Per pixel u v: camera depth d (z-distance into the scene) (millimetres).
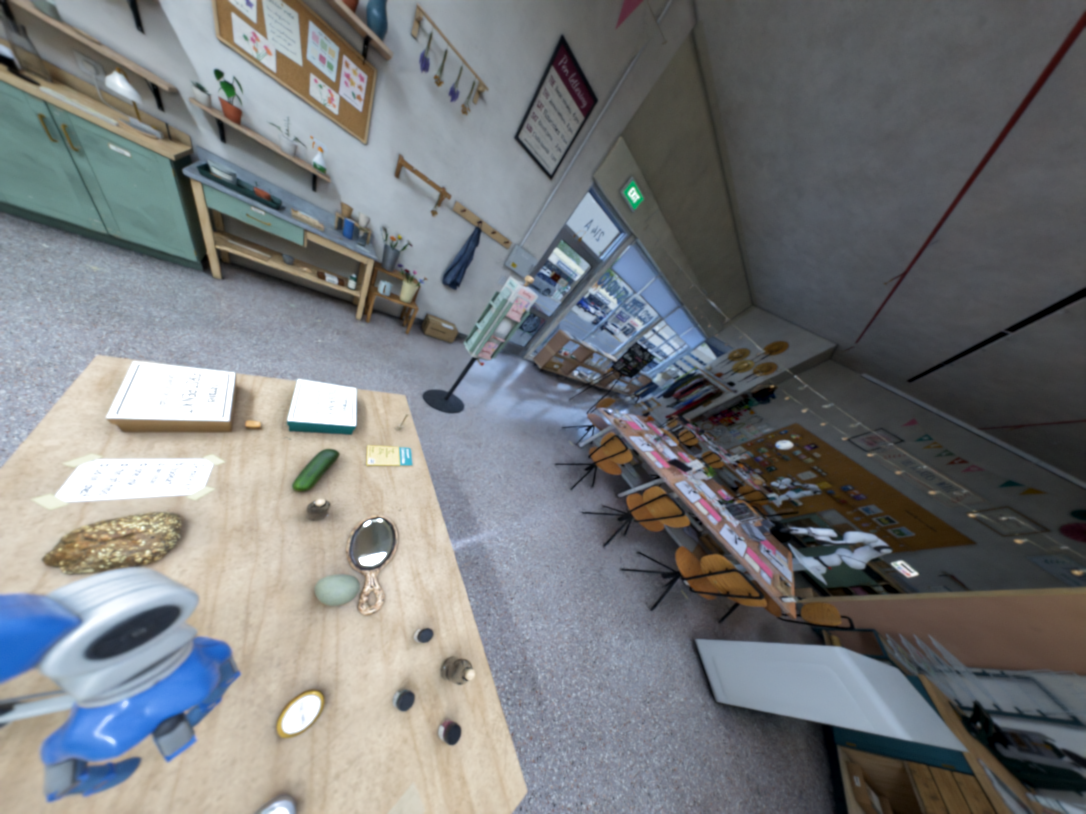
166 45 1366
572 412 4047
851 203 2297
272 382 725
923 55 1358
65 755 196
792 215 2836
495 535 1645
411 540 614
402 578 548
